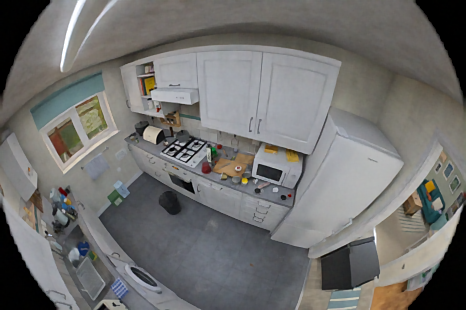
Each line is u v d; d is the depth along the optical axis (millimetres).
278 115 1034
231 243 1646
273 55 783
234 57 896
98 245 705
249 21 608
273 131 1139
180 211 2002
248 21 610
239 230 1806
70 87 840
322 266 1201
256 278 1242
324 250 1122
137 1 191
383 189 581
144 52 1490
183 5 328
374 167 562
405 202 1510
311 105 874
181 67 1112
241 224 1883
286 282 1153
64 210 636
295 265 1331
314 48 832
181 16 458
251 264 1402
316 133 971
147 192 2222
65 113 951
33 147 449
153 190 2273
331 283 857
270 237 1705
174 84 1258
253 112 1110
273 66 837
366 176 618
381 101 748
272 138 1175
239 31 933
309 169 1050
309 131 997
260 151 1375
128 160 2198
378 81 675
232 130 1306
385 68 565
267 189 1330
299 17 401
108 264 570
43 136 638
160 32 700
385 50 281
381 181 569
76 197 1102
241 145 1775
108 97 1478
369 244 858
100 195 1670
